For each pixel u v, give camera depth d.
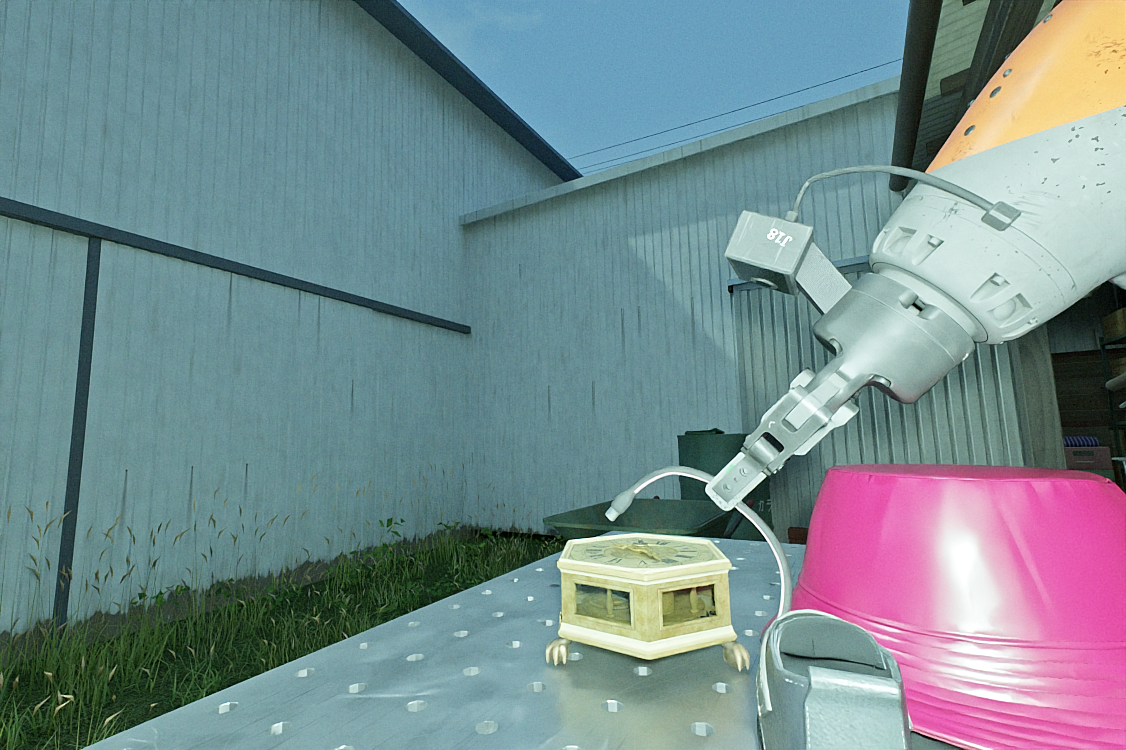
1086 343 5.880
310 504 3.621
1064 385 5.866
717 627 0.341
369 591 3.056
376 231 4.366
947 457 3.166
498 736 0.268
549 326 4.785
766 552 0.678
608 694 0.309
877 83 3.480
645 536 0.448
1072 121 0.249
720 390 3.938
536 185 6.725
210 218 3.255
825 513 0.361
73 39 2.755
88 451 2.630
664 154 4.214
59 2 2.723
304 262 3.768
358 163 4.277
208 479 3.082
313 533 3.624
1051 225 0.255
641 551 0.382
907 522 0.304
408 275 4.640
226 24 3.440
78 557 2.570
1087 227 0.253
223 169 3.337
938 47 2.286
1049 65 0.259
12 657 2.138
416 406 4.595
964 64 2.431
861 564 0.321
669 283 4.226
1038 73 0.263
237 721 0.292
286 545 3.453
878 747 0.169
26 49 2.603
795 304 3.684
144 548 2.805
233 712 0.302
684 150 4.129
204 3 3.333
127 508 2.745
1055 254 0.258
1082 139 0.247
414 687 0.324
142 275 2.884
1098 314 5.849
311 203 3.858
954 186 0.274
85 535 2.597
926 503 0.301
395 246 4.535
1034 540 0.274
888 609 0.300
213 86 3.331
